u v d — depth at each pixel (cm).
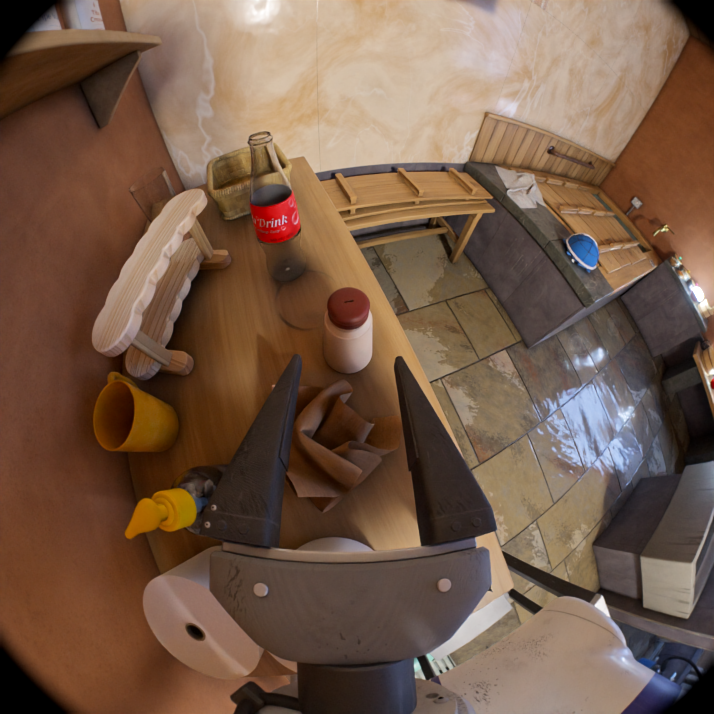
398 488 25.5
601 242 92.4
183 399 27.3
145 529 8.8
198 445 25.3
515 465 97.5
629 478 92.7
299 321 32.7
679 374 103.8
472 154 102.3
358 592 6.5
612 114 69.0
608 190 138.7
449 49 47.6
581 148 100.2
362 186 91.2
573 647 5.4
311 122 69.1
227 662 8.6
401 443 27.6
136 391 19.4
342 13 31.0
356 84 58.8
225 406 27.6
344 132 77.6
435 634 5.2
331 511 24.1
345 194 86.8
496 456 99.0
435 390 109.6
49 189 11.5
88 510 13.1
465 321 125.2
